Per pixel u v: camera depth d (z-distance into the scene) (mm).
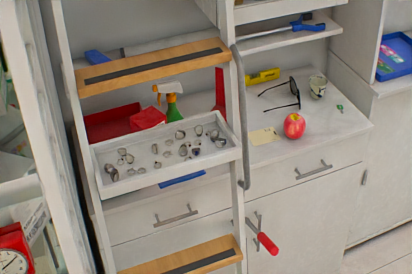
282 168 1588
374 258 2252
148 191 1430
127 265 1549
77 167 1805
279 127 1648
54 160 916
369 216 2159
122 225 1448
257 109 1735
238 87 1129
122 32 1594
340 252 2014
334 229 1902
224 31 1134
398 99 1809
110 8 1534
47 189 709
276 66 1918
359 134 1654
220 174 1476
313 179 1682
